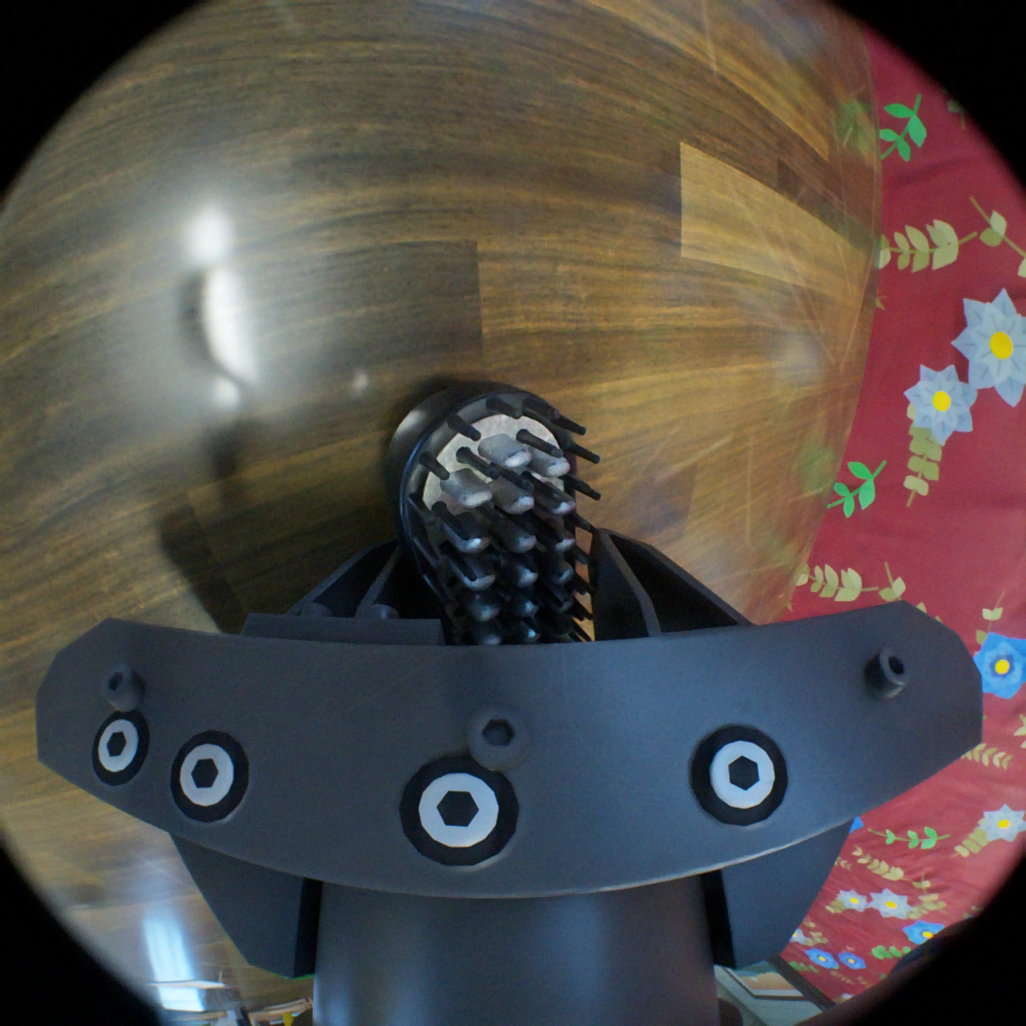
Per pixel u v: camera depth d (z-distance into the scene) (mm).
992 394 175
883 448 286
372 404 89
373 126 58
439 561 69
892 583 305
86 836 77
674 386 141
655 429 146
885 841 309
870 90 126
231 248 57
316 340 76
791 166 122
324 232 65
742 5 64
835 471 326
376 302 79
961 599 236
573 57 64
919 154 137
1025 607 172
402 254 76
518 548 78
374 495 100
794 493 270
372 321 80
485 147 71
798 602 418
